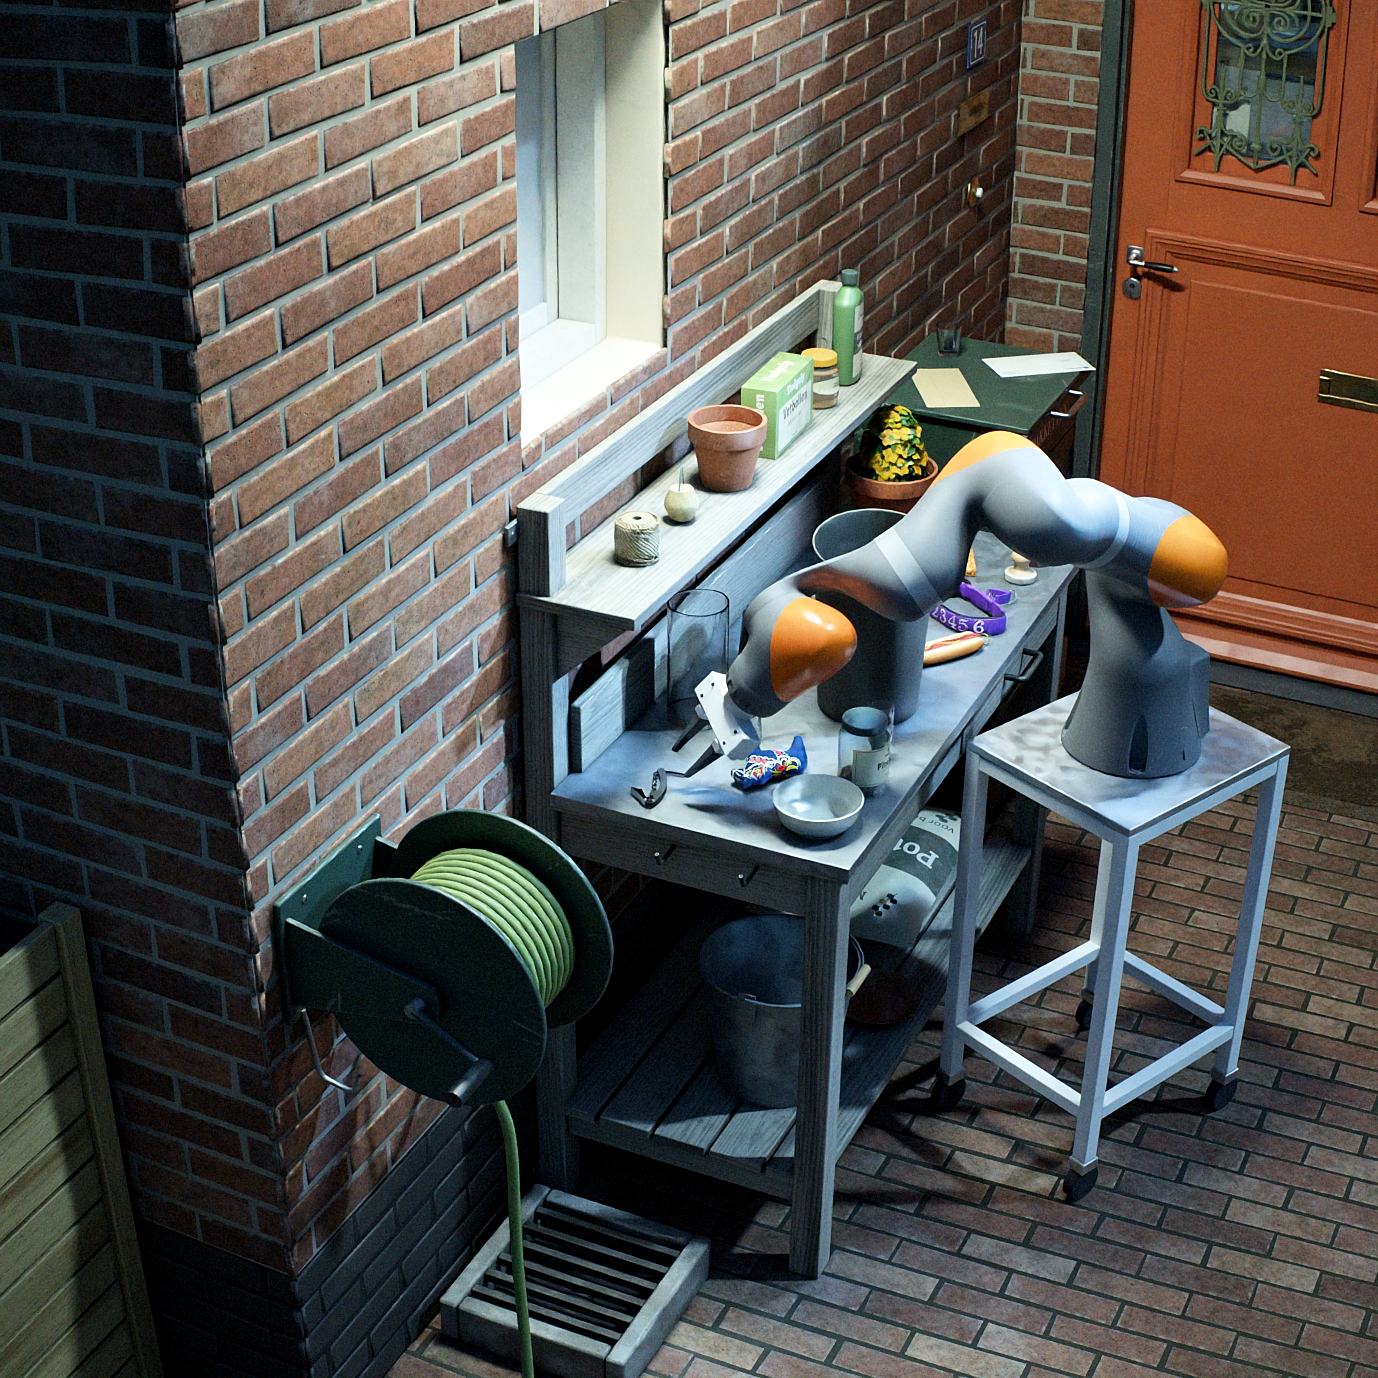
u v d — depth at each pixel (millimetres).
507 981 2889
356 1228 3395
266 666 2850
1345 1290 3759
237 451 2682
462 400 3161
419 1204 3582
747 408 3785
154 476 2668
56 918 3017
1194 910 4813
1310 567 5598
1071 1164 3961
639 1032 4068
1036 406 4606
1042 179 5362
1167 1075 4013
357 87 2736
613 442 3586
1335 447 5431
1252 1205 3966
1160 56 5181
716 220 3825
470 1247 3800
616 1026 4083
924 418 4596
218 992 3024
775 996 4015
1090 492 3423
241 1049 3056
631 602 3401
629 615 3363
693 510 3635
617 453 3607
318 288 2763
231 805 2847
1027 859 4606
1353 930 4739
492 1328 3609
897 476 4276
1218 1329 3685
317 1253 3294
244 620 2781
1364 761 5342
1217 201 5282
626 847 3581
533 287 3697
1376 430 5364
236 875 2907
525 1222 3819
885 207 4588
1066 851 5019
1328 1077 4292
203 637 2747
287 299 2711
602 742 3656
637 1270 3734
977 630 4034
